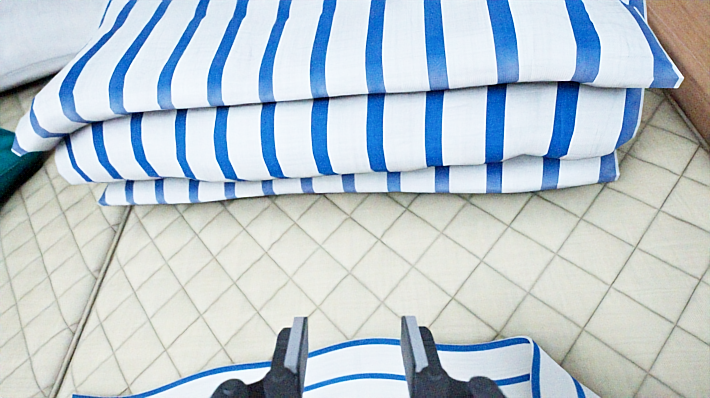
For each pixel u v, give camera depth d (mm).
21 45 770
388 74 324
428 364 180
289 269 451
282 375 166
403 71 320
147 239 534
